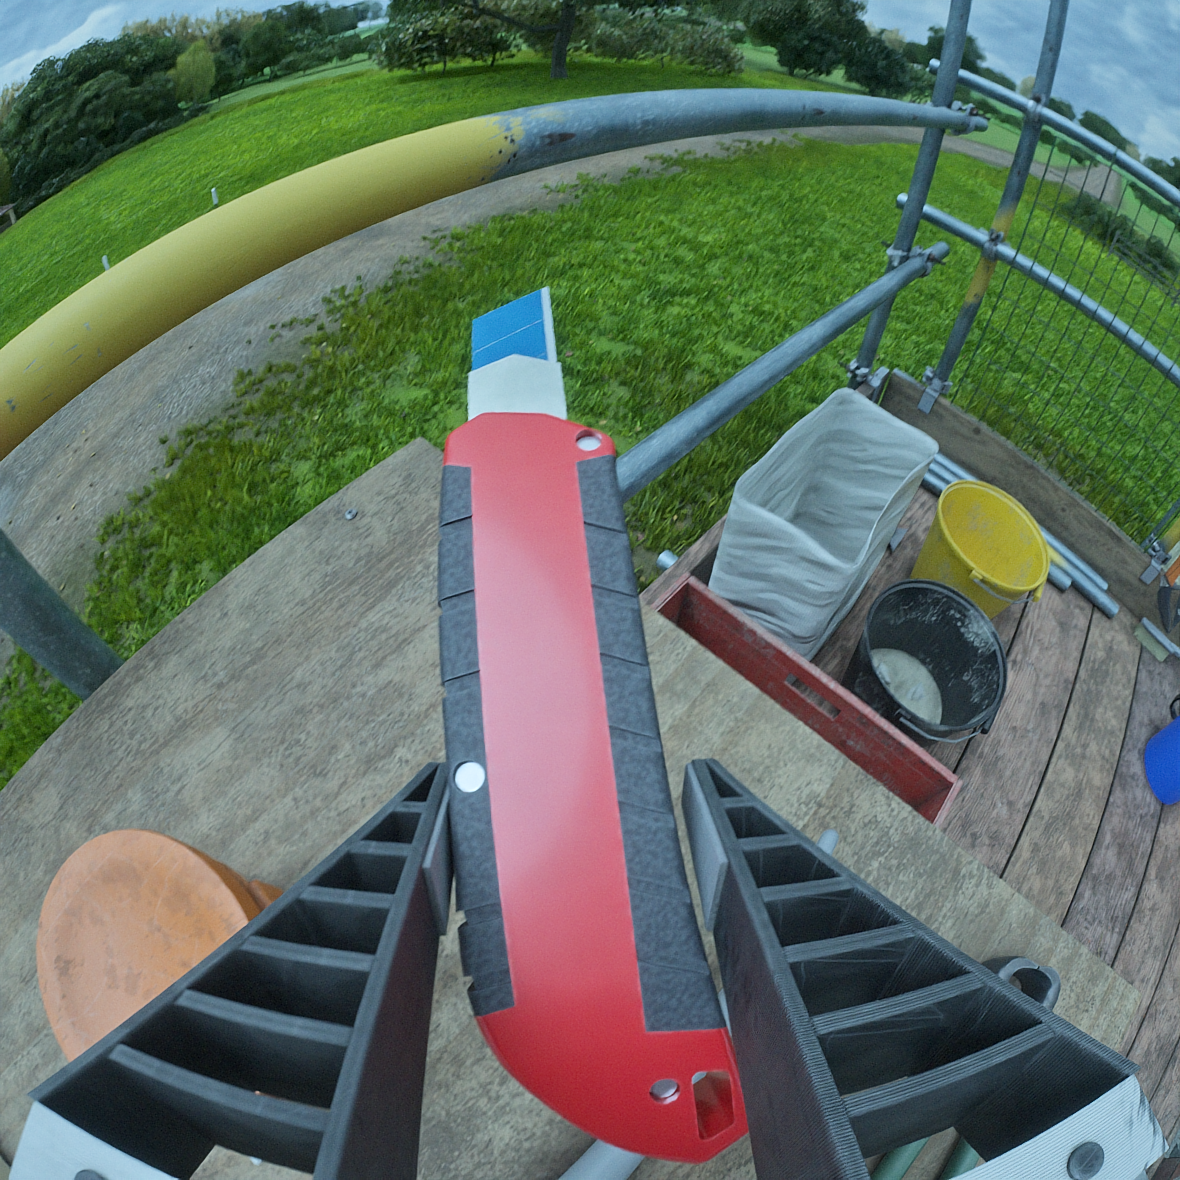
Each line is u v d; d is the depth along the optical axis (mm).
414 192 272
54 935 123
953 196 12170
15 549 254
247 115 26189
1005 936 221
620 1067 69
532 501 100
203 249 207
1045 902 941
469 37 20631
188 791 255
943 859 247
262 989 55
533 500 100
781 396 5657
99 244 10527
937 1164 155
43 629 279
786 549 934
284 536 347
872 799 266
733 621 1015
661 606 1008
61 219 16225
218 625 311
